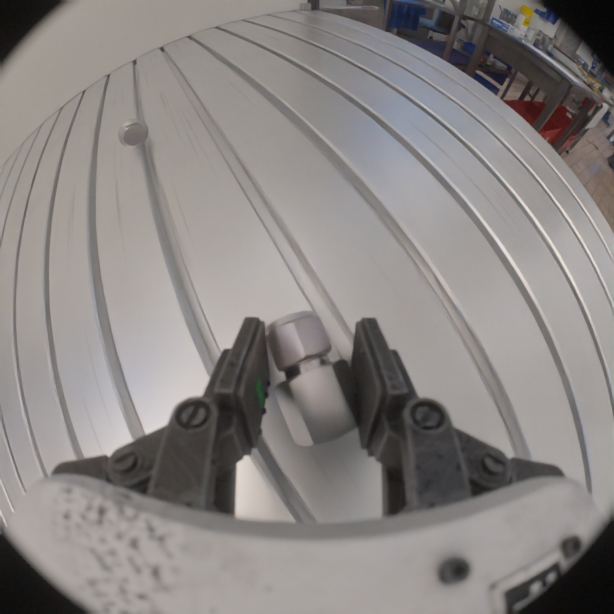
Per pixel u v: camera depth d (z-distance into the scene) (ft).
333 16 0.927
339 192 0.446
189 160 0.492
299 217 0.431
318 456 0.317
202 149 0.502
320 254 0.408
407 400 0.204
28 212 0.510
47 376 0.351
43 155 0.623
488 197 0.444
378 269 0.398
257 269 0.404
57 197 0.508
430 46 2.924
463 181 0.456
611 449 0.234
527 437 0.296
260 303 0.387
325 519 0.284
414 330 0.366
